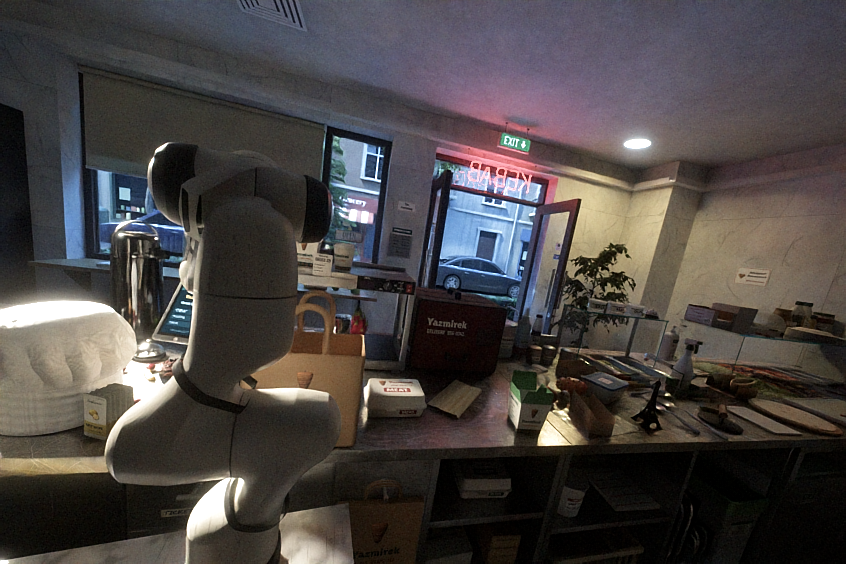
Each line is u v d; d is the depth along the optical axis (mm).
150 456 325
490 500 961
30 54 2257
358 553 772
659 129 2624
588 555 1063
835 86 1799
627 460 1296
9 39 2216
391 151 3046
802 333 2003
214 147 2774
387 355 1243
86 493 628
